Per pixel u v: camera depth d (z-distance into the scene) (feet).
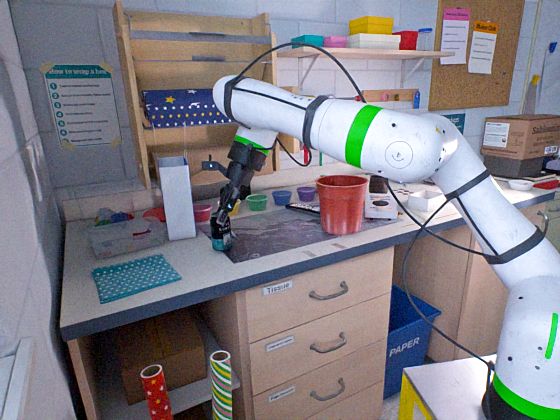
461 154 2.514
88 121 4.272
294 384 3.622
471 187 2.498
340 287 3.573
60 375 2.434
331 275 3.471
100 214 4.092
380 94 6.174
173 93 4.065
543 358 1.927
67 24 3.939
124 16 4.125
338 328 3.719
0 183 1.873
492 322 5.269
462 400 2.433
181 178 3.525
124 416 3.114
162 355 3.249
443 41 6.533
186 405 3.225
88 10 3.995
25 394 1.346
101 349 3.954
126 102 4.394
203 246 3.520
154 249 3.486
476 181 2.490
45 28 3.859
